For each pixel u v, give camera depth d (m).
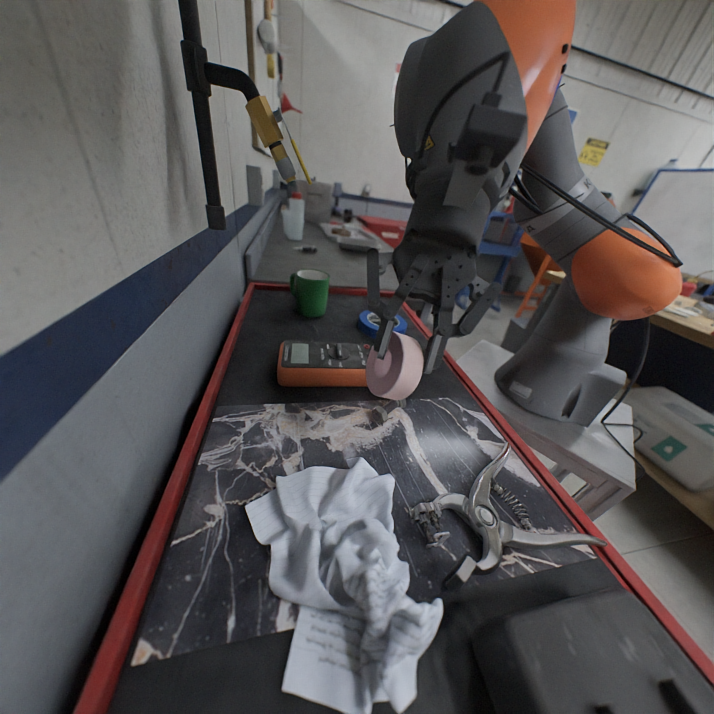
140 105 0.264
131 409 0.256
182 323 0.372
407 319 0.706
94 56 0.203
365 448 0.341
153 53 0.286
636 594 0.250
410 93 0.260
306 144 2.583
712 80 2.926
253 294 0.704
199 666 0.177
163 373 0.319
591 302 0.572
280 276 0.891
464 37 0.222
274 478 0.291
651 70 2.766
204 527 0.243
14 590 0.150
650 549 1.165
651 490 1.432
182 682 0.171
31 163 0.156
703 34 2.692
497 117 0.163
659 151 3.268
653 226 2.873
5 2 0.140
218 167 0.536
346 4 2.133
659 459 1.312
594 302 0.565
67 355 0.182
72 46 0.183
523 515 0.290
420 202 0.245
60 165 0.175
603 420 0.690
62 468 0.180
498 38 0.213
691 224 2.598
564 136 0.497
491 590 0.234
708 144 3.335
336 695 0.172
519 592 0.236
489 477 0.313
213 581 0.213
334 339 0.564
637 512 1.309
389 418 0.391
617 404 0.677
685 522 1.299
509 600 0.230
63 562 0.182
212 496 0.267
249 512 0.247
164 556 0.223
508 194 3.184
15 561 0.150
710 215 2.481
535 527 0.285
